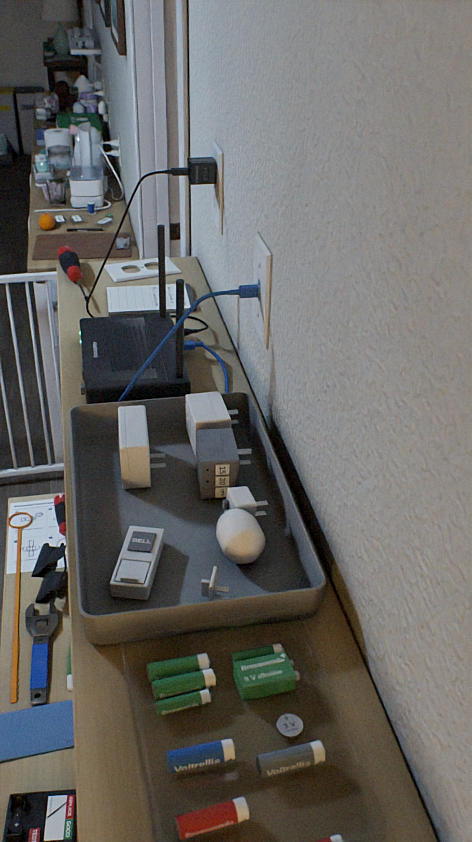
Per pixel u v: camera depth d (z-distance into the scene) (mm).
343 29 598
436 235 476
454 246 454
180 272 1352
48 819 1045
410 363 531
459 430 469
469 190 431
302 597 695
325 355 717
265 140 862
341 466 700
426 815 567
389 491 591
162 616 675
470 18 414
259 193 911
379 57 536
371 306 593
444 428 489
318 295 722
